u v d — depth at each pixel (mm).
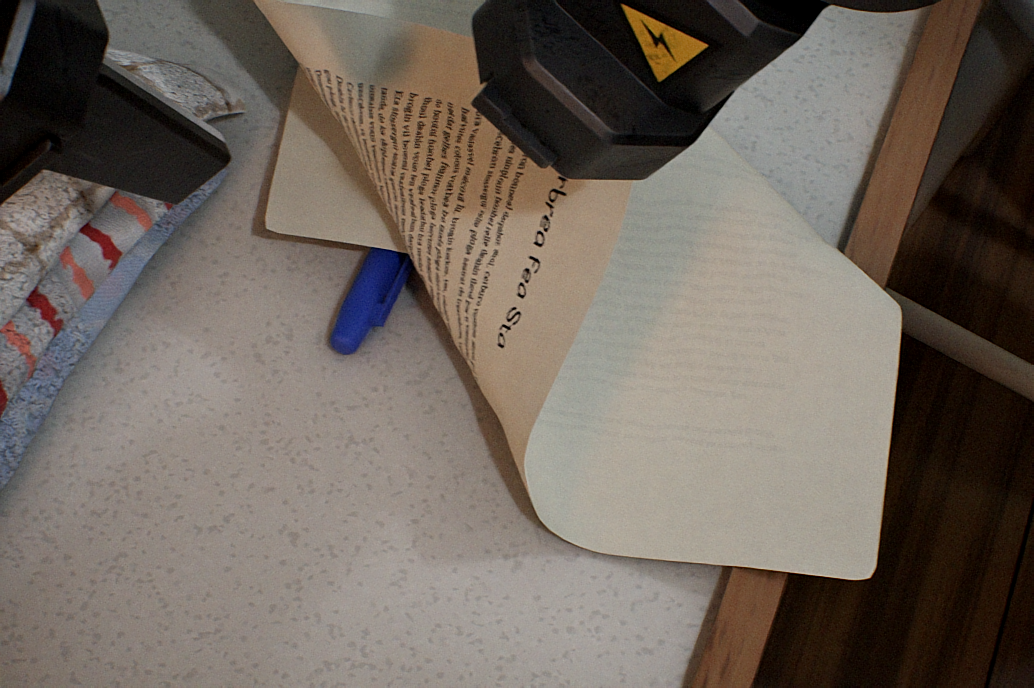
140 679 549
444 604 565
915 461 1467
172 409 596
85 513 576
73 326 592
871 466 578
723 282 608
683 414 595
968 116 1212
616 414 598
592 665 556
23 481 581
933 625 1397
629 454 590
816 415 588
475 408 600
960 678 1376
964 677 1376
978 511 1447
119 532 573
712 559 568
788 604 1401
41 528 573
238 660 553
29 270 567
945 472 1463
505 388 569
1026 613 1404
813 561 563
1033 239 1581
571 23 467
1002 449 1476
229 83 639
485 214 578
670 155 477
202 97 620
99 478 582
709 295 607
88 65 451
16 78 436
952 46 674
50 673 549
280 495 581
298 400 599
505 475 588
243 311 615
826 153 658
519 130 476
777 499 576
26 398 579
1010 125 1643
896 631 1393
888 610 1401
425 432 595
